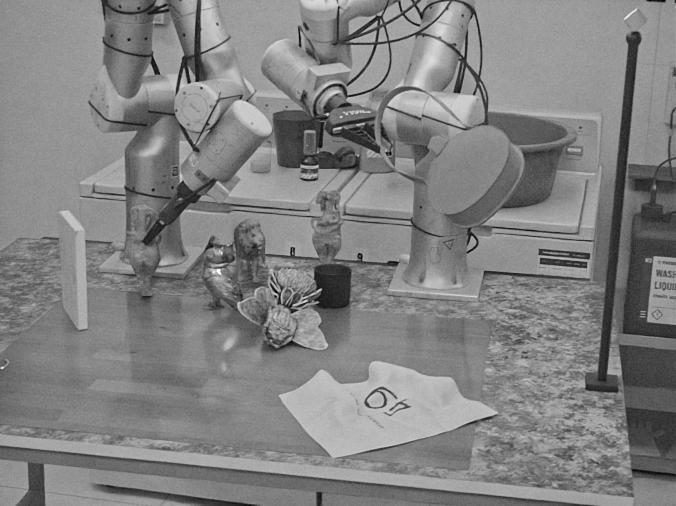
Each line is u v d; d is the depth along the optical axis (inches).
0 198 185.09
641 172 160.10
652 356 170.90
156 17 170.32
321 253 116.48
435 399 91.48
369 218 134.38
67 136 180.12
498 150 100.36
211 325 105.60
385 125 112.74
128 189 116.94
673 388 171.54
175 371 96.34
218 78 108.51
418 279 114.48
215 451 84.08
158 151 115.36
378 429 86.69
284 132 147.06
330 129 104.92
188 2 107.01
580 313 110.87
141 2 108.95
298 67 108.82
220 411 89.86
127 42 110.24
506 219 131.33
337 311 109.56
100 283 114.79
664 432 165.27
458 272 114.47
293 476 83.49
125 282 115.23
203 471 84.44
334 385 91.01
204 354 99.66
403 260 117.74
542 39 162.53
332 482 83.16
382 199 137.10
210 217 138.12
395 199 137.24
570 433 88.15
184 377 95.32
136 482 149.52
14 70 178.99
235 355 99.64
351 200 136.37
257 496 146.64
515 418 90.21
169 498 149.99
